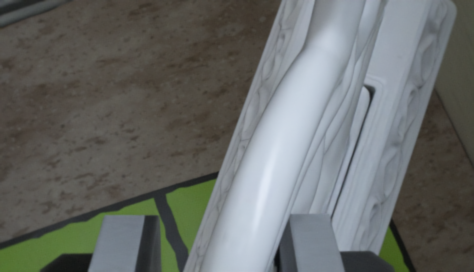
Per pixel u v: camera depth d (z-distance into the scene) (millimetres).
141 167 560
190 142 566
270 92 234
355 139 221
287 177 113
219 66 582
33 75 573
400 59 227
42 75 573
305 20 230
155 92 574
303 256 123
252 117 240
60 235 544
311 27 137
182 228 550
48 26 583
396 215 560
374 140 223
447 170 571
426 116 580
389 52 227
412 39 228
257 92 240
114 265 121
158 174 559
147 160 561
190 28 588
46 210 549
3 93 569
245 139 235
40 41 580
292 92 120
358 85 199
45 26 583
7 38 579
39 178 554
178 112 571
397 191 241
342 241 219
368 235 228
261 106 232
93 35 583
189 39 586
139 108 571
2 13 773
